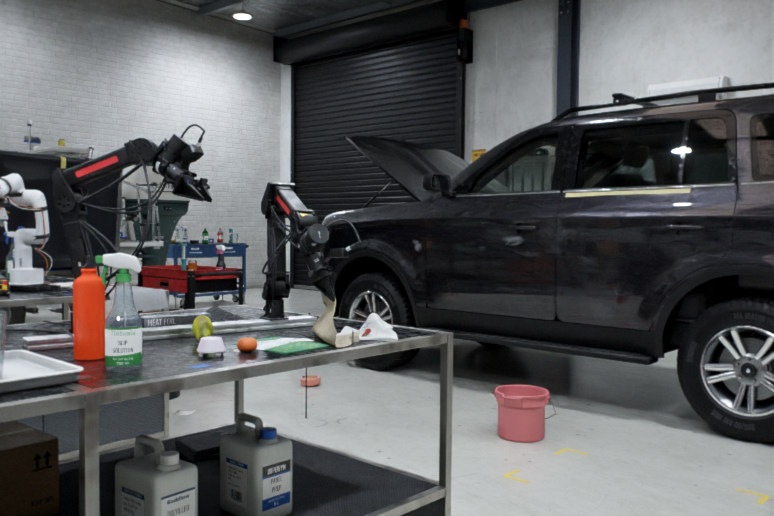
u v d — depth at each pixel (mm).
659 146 5987
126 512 1866
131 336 1683
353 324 2541
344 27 12080
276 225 2387
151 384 1577
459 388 5283
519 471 3491
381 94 12066
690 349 4178
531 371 5939
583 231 4592
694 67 8728
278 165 13921
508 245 4964
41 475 2083
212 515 2119
